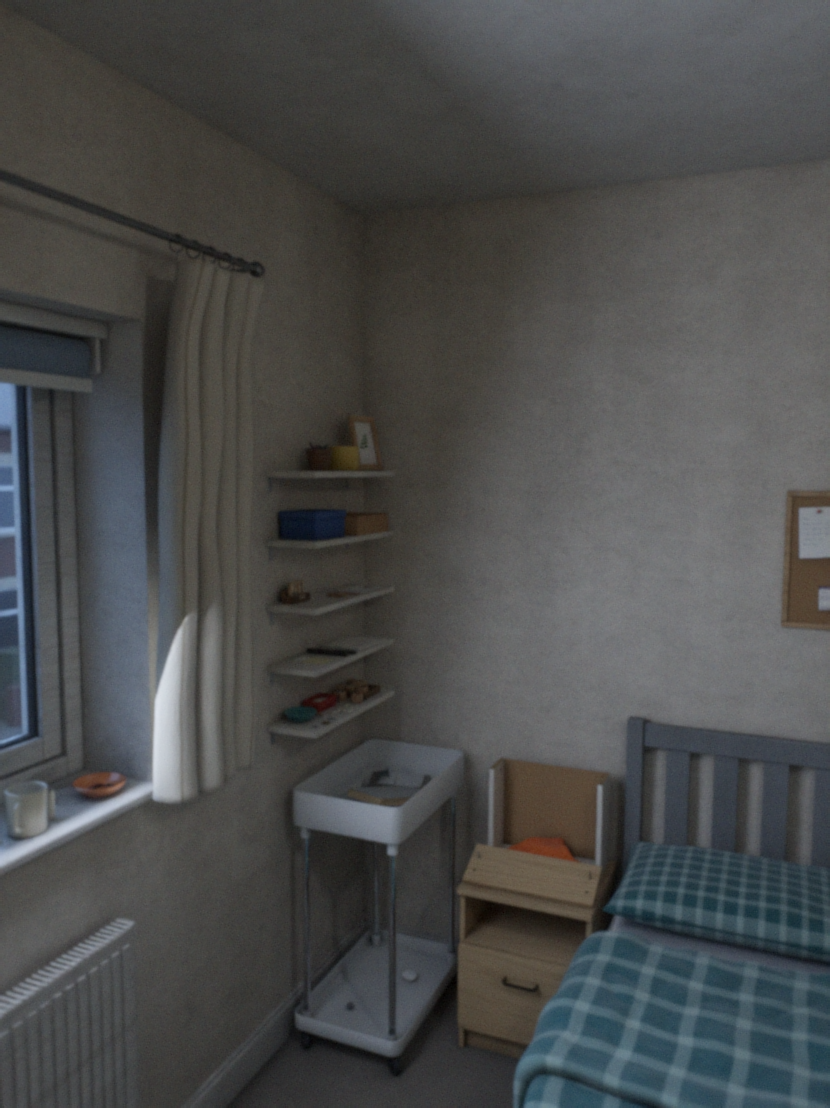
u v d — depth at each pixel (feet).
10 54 5.492
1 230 5.485
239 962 8.268
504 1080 8.444
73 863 6.269
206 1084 7.821
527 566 9.535
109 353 6.819
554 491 9.347
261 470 8.263
